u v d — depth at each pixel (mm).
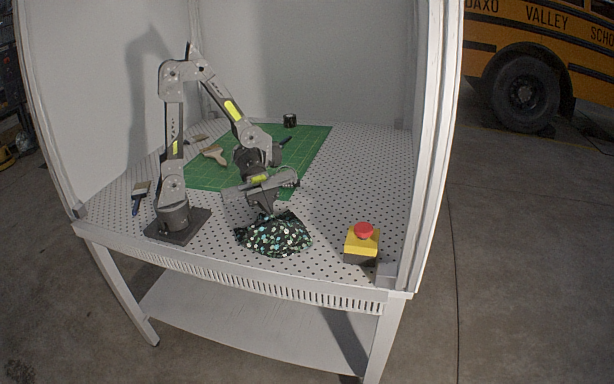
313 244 715
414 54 1136
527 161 2691
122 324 1334
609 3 3159
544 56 3123
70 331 1240
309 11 1197
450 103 380
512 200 2125
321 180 965
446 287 1494
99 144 953
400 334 1285
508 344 1125
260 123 1442
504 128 3506
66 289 1499
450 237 1833
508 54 3197
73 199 826
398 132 1289
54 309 1349
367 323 1102
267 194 732
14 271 1568
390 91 1284
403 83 1249
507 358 1063
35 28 587
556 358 976
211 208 858
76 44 761
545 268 1482
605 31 2179
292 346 1033
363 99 1338
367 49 1219
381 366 763
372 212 810
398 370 1125
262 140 770
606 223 1719
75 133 840
